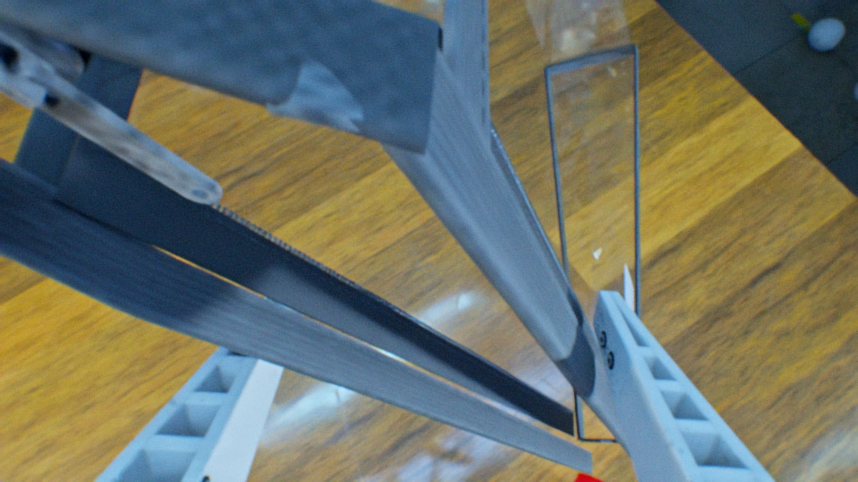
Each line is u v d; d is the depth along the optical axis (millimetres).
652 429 92
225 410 87
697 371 652
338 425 622
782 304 683
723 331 670
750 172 746
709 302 682
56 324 653
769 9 2014
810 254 707
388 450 614
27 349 643
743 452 83
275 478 602
